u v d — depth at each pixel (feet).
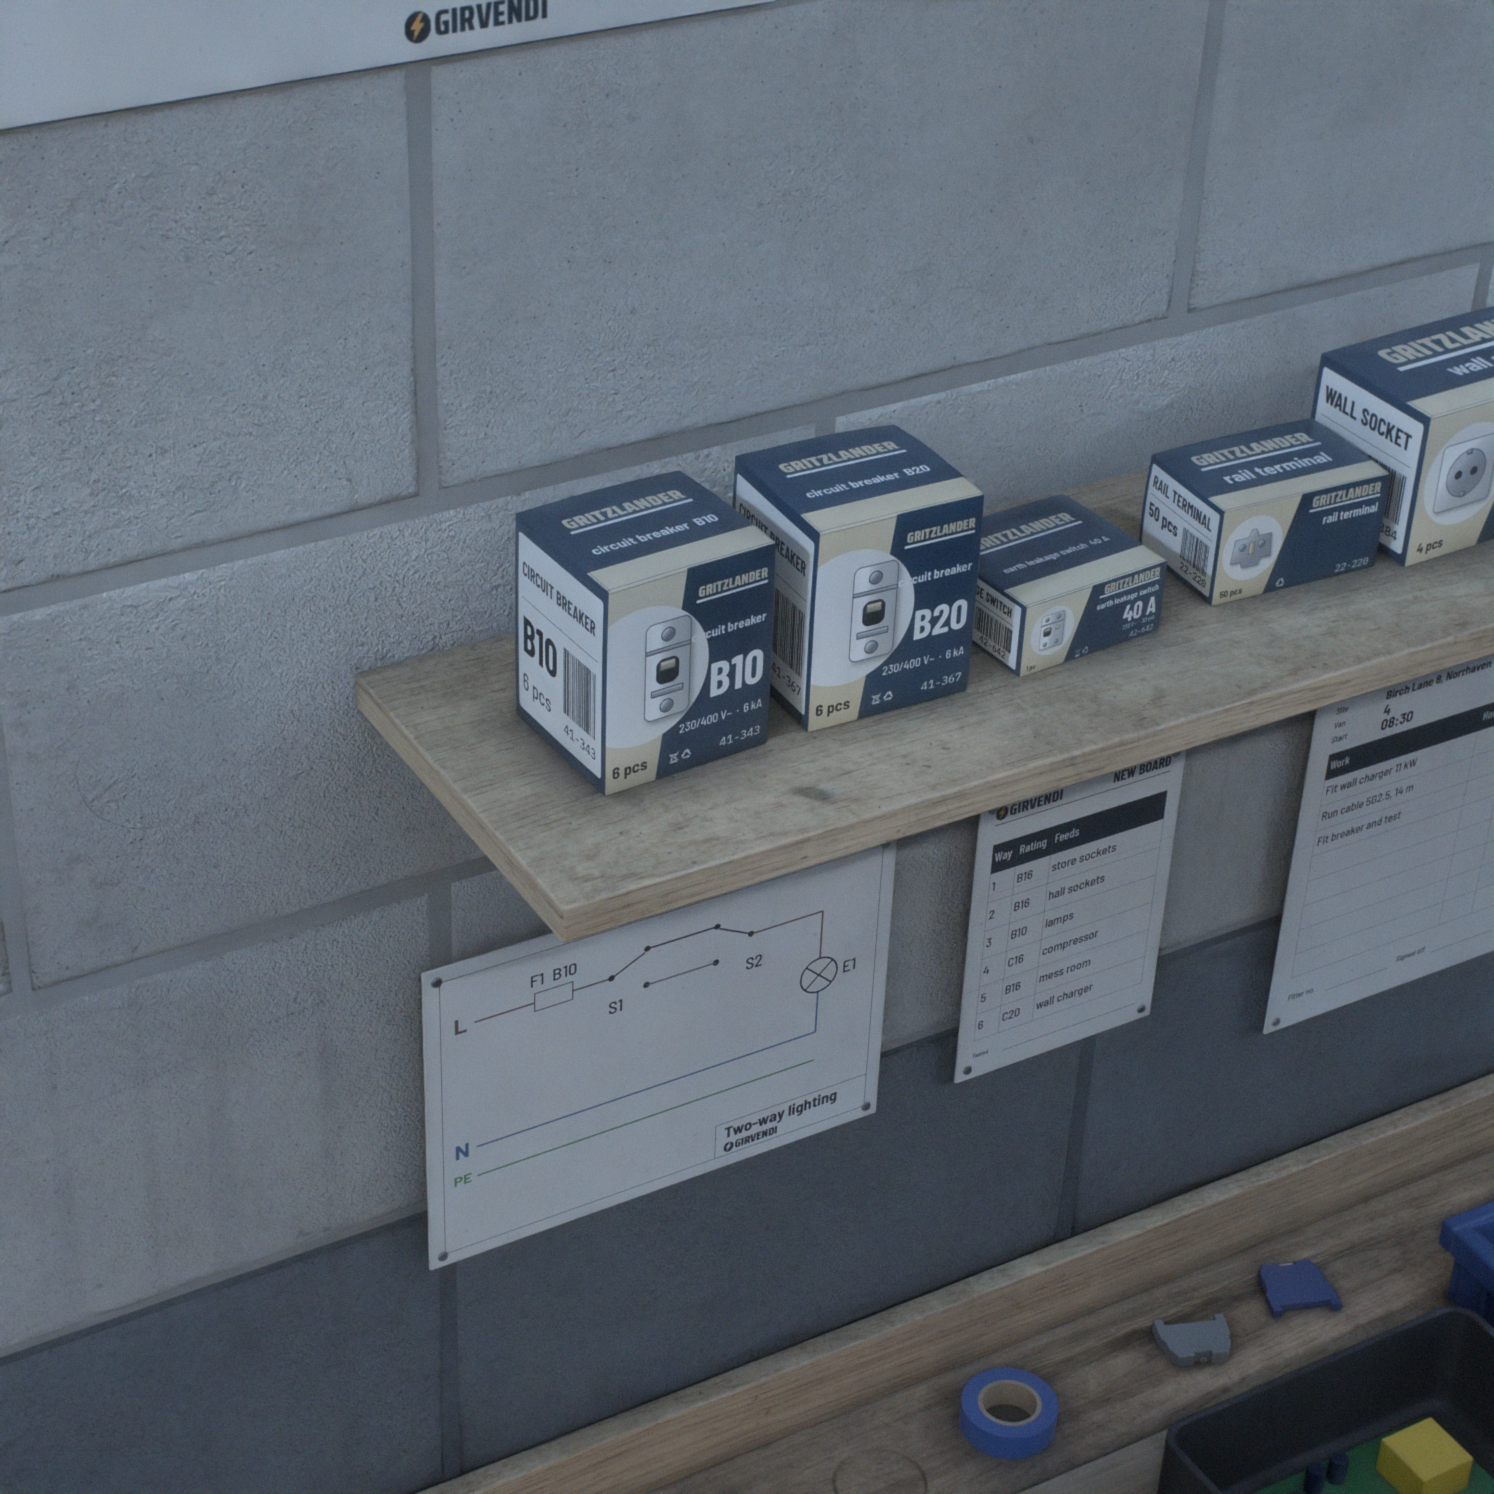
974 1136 6.415
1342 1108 7.061
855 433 4.906
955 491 4.756
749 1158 6.084
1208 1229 6.859
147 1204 5.336
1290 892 6.470
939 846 5.917
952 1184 6.458
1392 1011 6.971
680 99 4.756
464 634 5.064
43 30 4.158
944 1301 6.522
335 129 4.476
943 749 4.809
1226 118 5.352
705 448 5.134
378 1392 5.875
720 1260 6.195
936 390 5.333
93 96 4.242
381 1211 5.638
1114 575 5.014
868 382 5.239
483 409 4.856
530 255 4.757
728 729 4.738
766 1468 6.372
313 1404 5.799
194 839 4.990
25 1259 5.256
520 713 4.832
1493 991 7.141
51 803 4.813
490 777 4.695
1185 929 6.432
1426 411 5.203
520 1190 5.723
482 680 4.925
